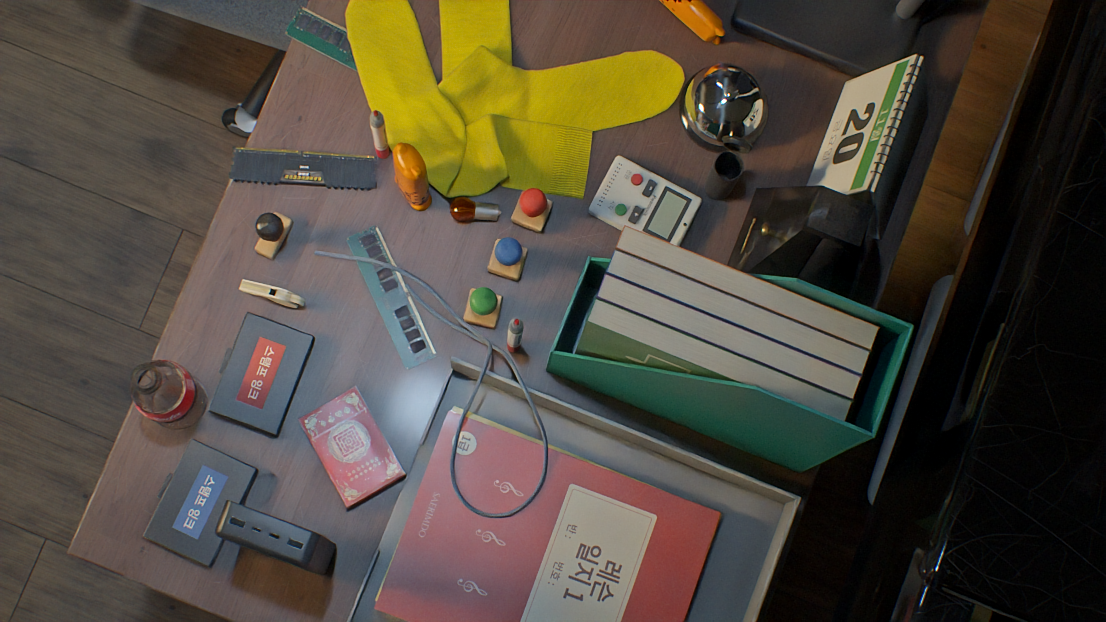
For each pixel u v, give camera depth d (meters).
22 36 2.441
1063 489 1.343
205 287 1.645
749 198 1.681
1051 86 1.620
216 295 1.644
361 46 1.685
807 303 1.376
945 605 1.369
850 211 1.456
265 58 2.450
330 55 1.686
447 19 1.697
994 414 1.351
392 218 1.663
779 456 1.591
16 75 2.431
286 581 1.602
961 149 2.471
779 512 1.628
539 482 1.588
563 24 1.703
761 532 1.624
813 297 1.376
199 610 2.319
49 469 2.342
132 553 1.600
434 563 1.575
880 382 1.384
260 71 2.447
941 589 1.347
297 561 1.428
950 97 1.707
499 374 1.642
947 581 1.329
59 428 2.351
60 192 2.406
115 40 2.446
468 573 1.575
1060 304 1.368
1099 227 1.380
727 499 1.628
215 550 1.586
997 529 1.336
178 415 1.534
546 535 1.583
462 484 1.588
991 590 1.328
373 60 1.683
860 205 1.460
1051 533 1.337
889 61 1.690
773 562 1.564
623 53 1.699
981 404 1.378
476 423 1.598
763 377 1.365
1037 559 1.333
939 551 1.333
